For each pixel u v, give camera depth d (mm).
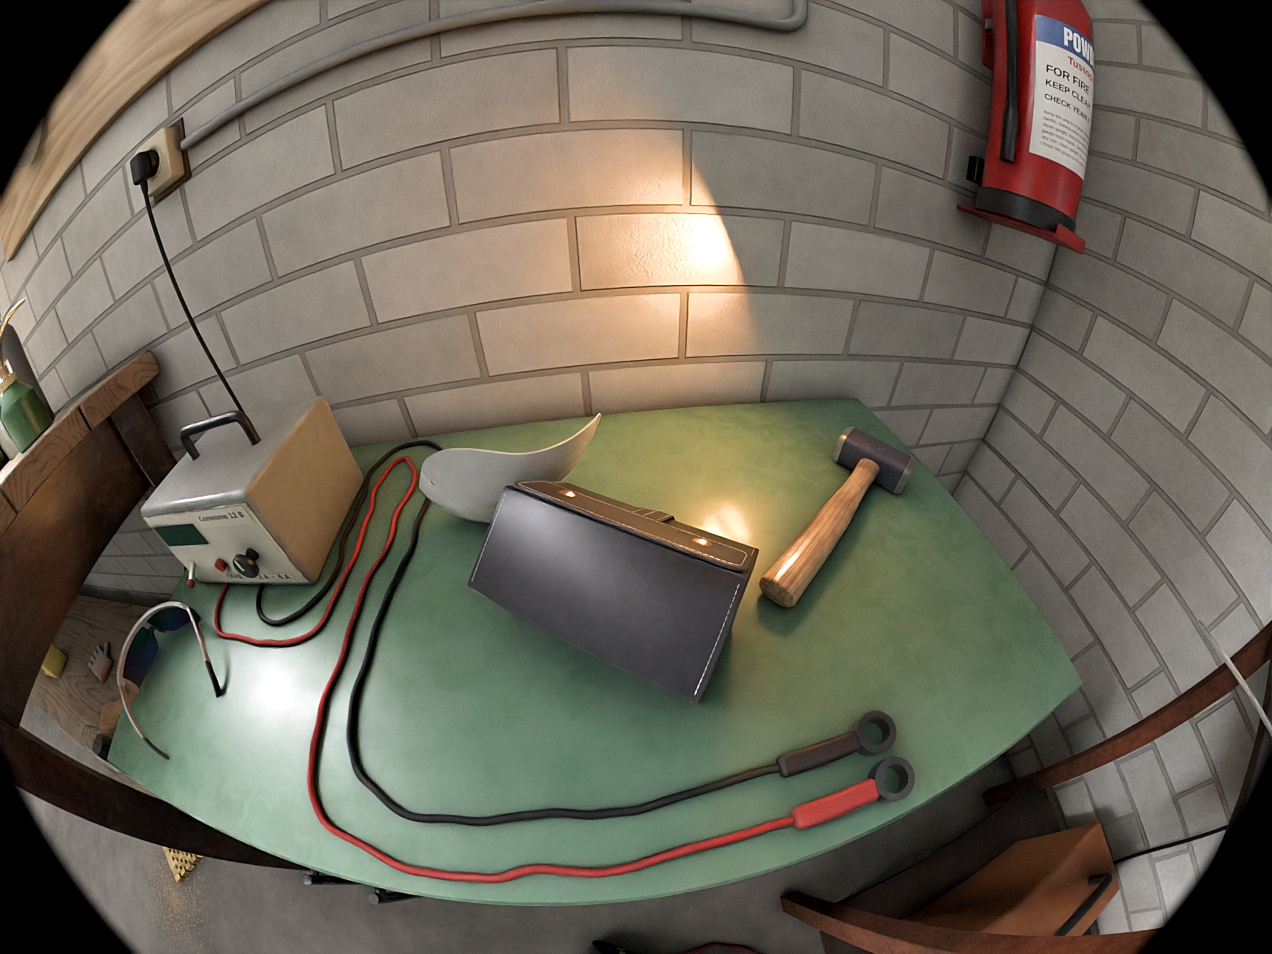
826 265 435
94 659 374
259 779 159
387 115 250
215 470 250
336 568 321
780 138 326
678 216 383
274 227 286
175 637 228
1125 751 205
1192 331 171
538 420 533
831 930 264
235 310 328
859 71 261
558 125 300
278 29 126
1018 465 606
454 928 378
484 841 167
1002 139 224
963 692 218
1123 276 276
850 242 414
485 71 245
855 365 542
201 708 184
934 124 295
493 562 240
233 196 238
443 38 208
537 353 470
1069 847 169
